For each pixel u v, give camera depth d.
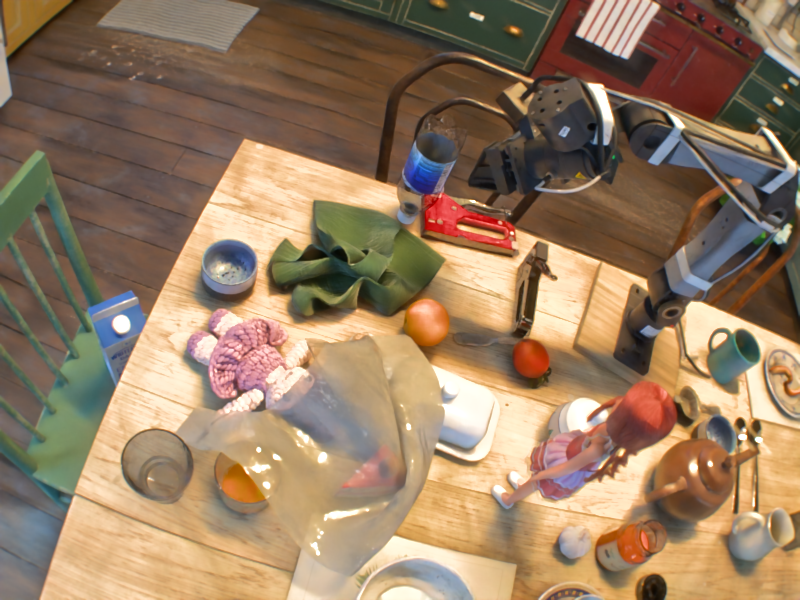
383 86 2.500
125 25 2.307
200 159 1.975
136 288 1.626
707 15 2.223
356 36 2.694
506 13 2.522
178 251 1.740
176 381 0.743
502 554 0.727
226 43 2.389
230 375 0.727
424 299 0.863
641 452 0.880
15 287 1.495
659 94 2.638
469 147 2.413
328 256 0.917
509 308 0.974
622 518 0.802
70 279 1.572
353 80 2.469
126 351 0.860
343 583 0.649
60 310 1.507
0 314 1.432
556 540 0.757
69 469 0.886
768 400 1.030
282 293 0.869
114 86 2.075
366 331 0.873
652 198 2.623
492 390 0.874
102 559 0.579
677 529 0.812
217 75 2.261
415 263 0.969
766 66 2.334
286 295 0.869
